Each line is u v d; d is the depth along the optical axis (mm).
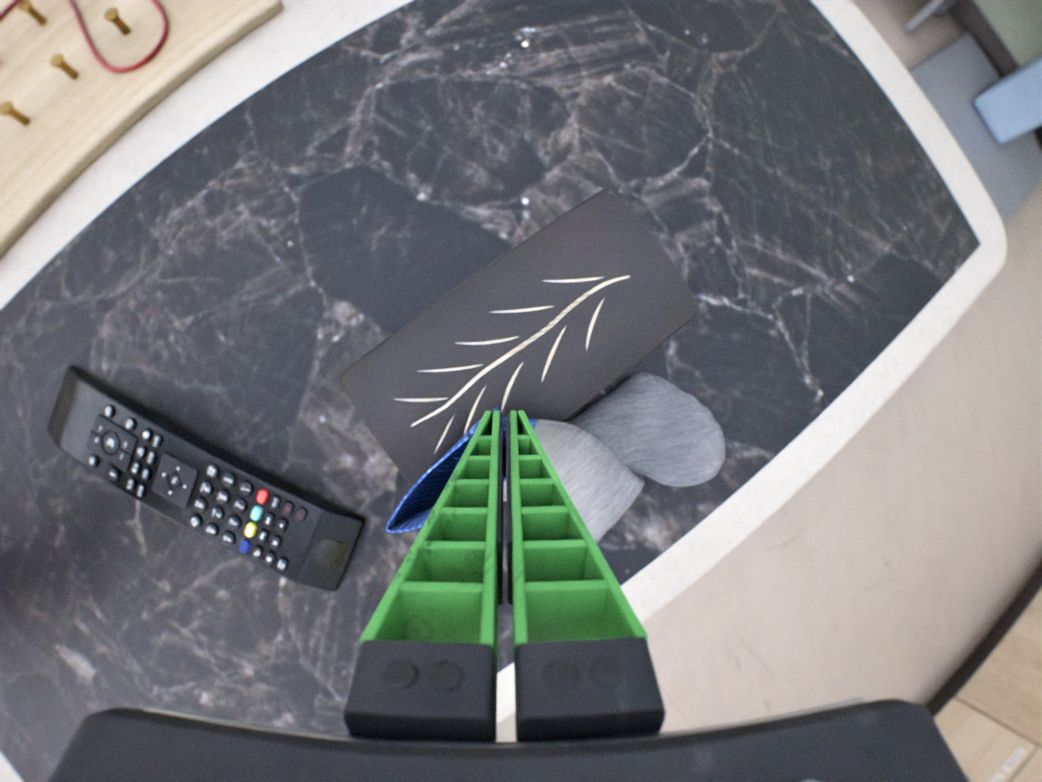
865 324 299
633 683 58
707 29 298
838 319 297
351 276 273
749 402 289
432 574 87
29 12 233
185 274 264
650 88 292
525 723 54
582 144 287
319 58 275
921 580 1156
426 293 276
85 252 259
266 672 260
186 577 258
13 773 238
